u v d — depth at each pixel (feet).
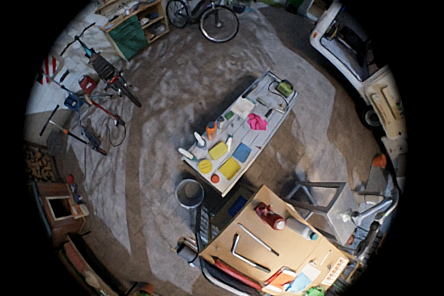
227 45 6.247
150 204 4.543
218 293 3.669
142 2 3.860
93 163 4.819
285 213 2.209
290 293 1.709
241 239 2.115
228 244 2.094
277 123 3.493
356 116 5.518
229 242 2.103
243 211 2.231
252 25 6.914
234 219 2.216
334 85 5.930
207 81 5.639
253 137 3.401
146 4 3.794
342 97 5.758
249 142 3.373
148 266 3.919
